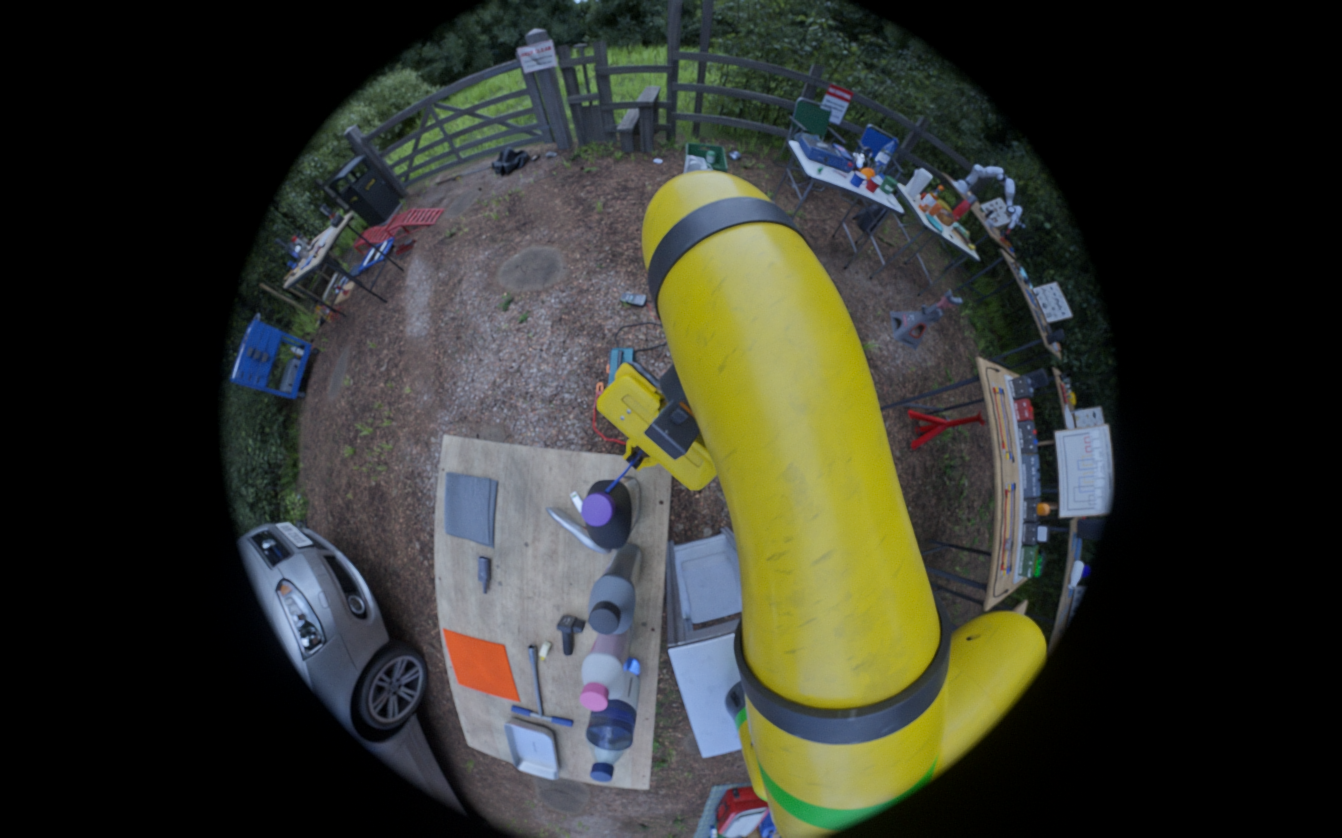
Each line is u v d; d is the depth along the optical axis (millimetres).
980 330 1637
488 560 413
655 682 373
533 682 356
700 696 368
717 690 372
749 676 77
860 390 77
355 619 564
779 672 66
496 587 409
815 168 974
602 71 1193
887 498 69
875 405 80
